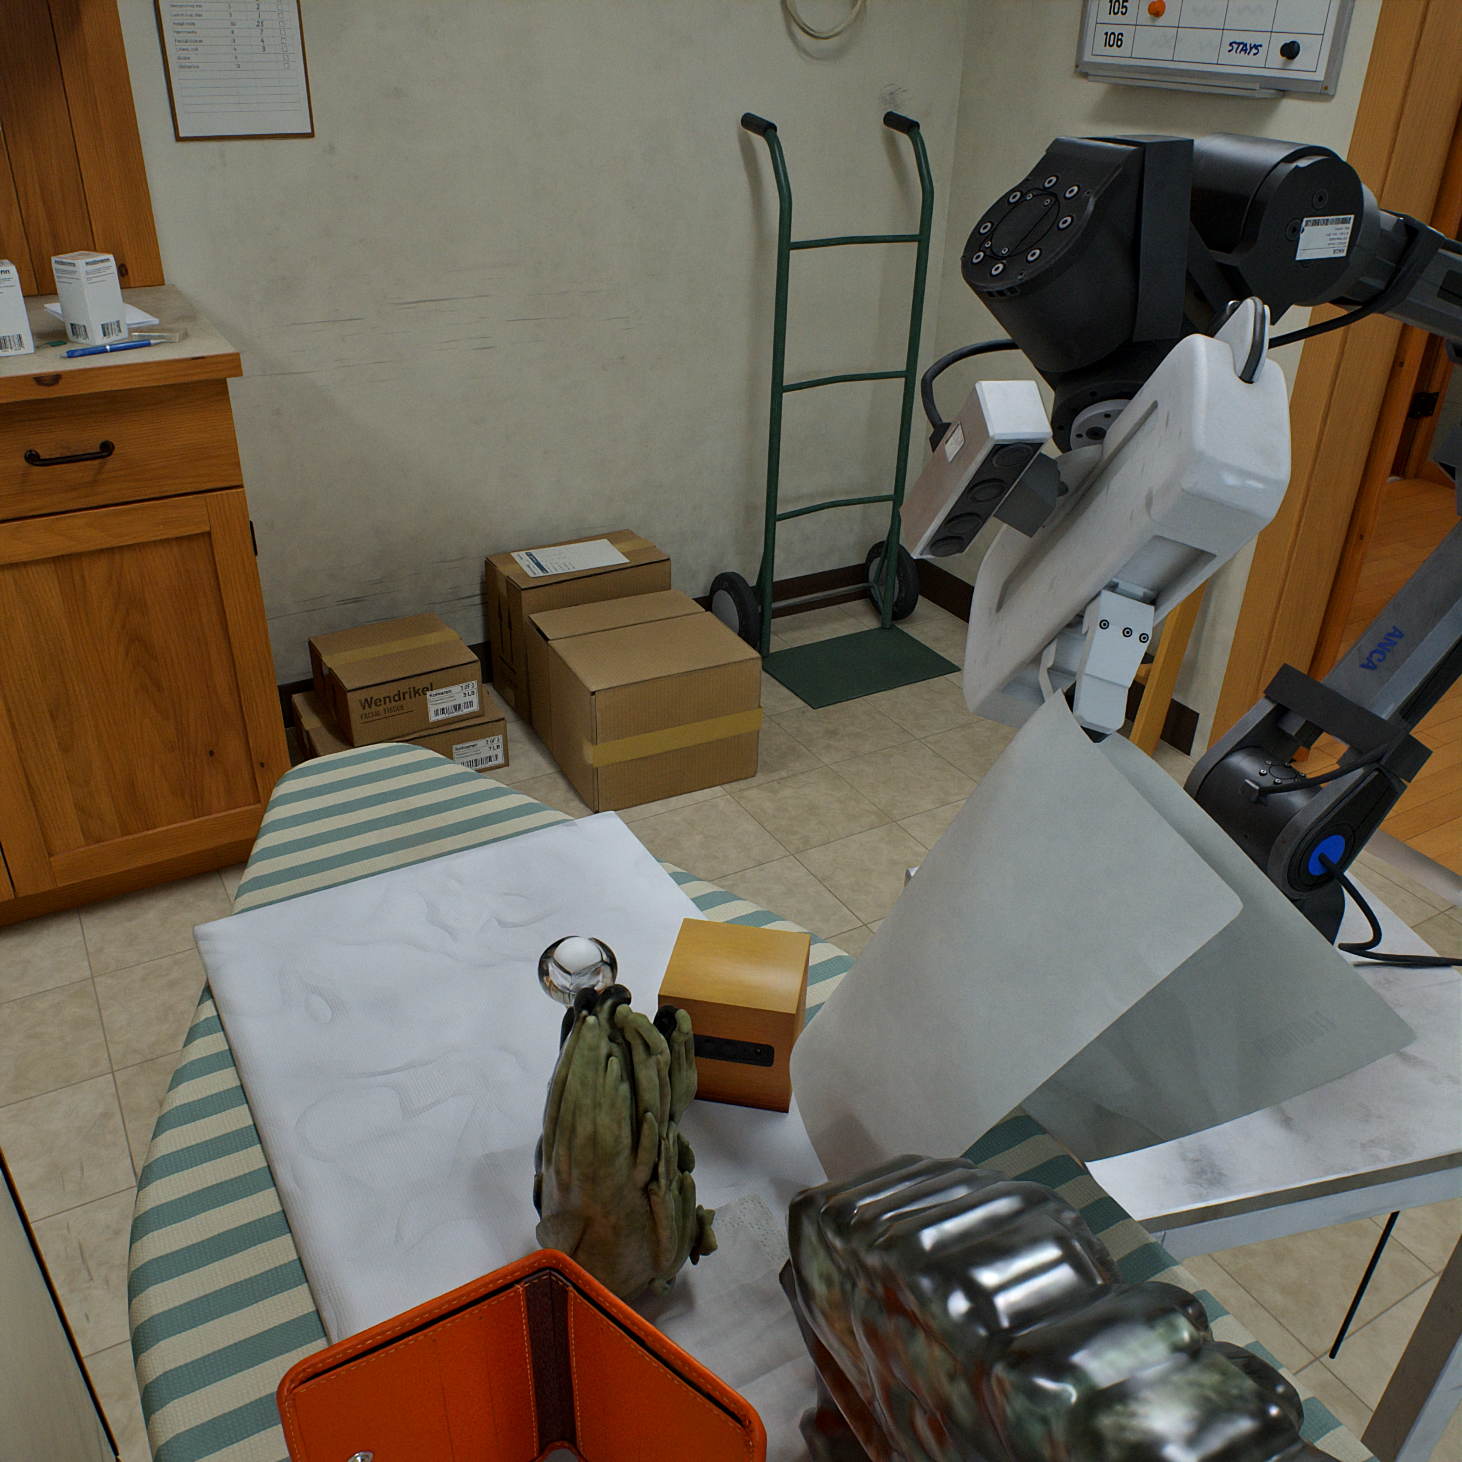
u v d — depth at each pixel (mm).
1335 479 2278
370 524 2550
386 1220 542
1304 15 2043
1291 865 690
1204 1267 1564
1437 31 1905
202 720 2020
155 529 1845
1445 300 564
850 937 2108
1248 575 2420
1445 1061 733
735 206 2640
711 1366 486
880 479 3162
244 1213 547
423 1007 658
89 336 1779
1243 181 496
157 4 1977
